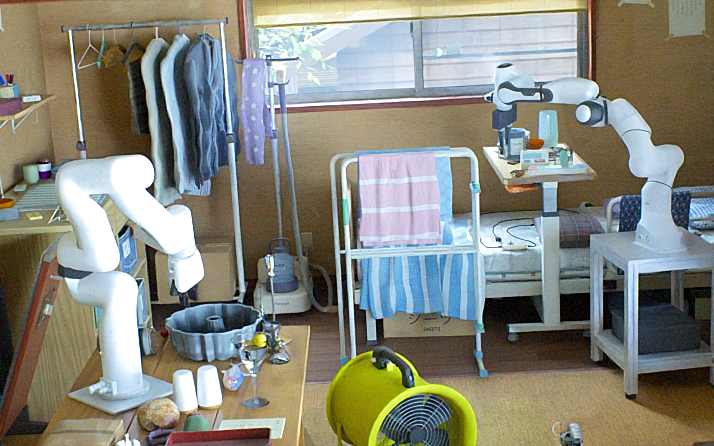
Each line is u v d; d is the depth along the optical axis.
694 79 5.870
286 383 2.938
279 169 5.969
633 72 5.860
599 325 4.794
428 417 3.725
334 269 6.097
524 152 5.167
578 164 5.023
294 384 2.928
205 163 5.549
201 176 5.441
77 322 4.432
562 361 4.901
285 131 5.677
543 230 4.981
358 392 3.792
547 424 4.285
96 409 2.834
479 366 4.841
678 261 4.372
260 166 5.965
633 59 5.844
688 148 5.953
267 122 5.579
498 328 5.350
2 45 5.165
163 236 2.967
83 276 2.854
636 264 4.347
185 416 2.765
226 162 5.750
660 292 5.431
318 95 5.973
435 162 4.668
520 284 5.144
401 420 3.736
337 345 5.237
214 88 5.623
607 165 5.972
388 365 3.815
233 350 3.098
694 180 5.993
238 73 5.852
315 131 5.923
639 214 5.002
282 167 5.967
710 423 4.225
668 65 5.852
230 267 5.674
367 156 4.633
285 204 6.013
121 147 5.938
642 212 4.528
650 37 5.819
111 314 2.823
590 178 4.923
